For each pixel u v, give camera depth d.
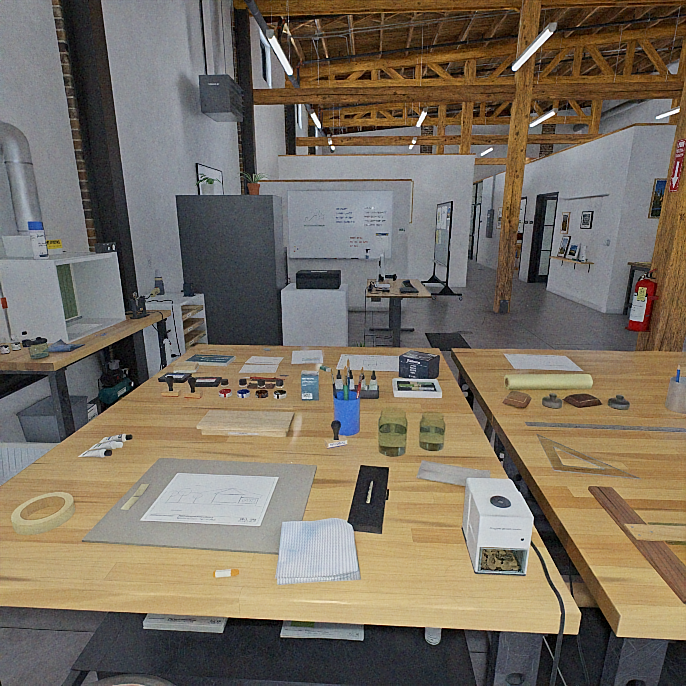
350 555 0.817
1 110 2.557
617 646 0.776
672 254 3.277
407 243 7.561
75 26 3.062
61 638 1.721
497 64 12.526
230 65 6.675
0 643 1.701
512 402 1.487
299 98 7.076
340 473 1.096
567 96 6.852
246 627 1.376
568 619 0.710
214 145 6.044
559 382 1.609
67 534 0.884
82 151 3.211
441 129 14.766
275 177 9.950
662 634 0.707
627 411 1.451
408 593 0.744
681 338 3.435
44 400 2.624
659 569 0.780
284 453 1.191
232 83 5.197
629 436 1.283
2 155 2.569
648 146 6.952
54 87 2.981
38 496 0.966
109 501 0.988
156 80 4.391
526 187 11.648
